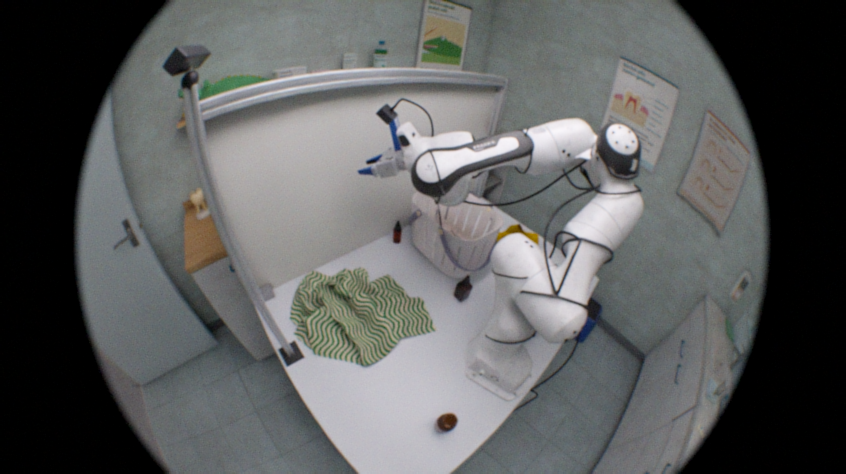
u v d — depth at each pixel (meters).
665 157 1.009
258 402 1.092
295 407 1.135
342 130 0.664
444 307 0.829
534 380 0.649
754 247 0.494
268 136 0.526
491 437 1.134
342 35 0.980
